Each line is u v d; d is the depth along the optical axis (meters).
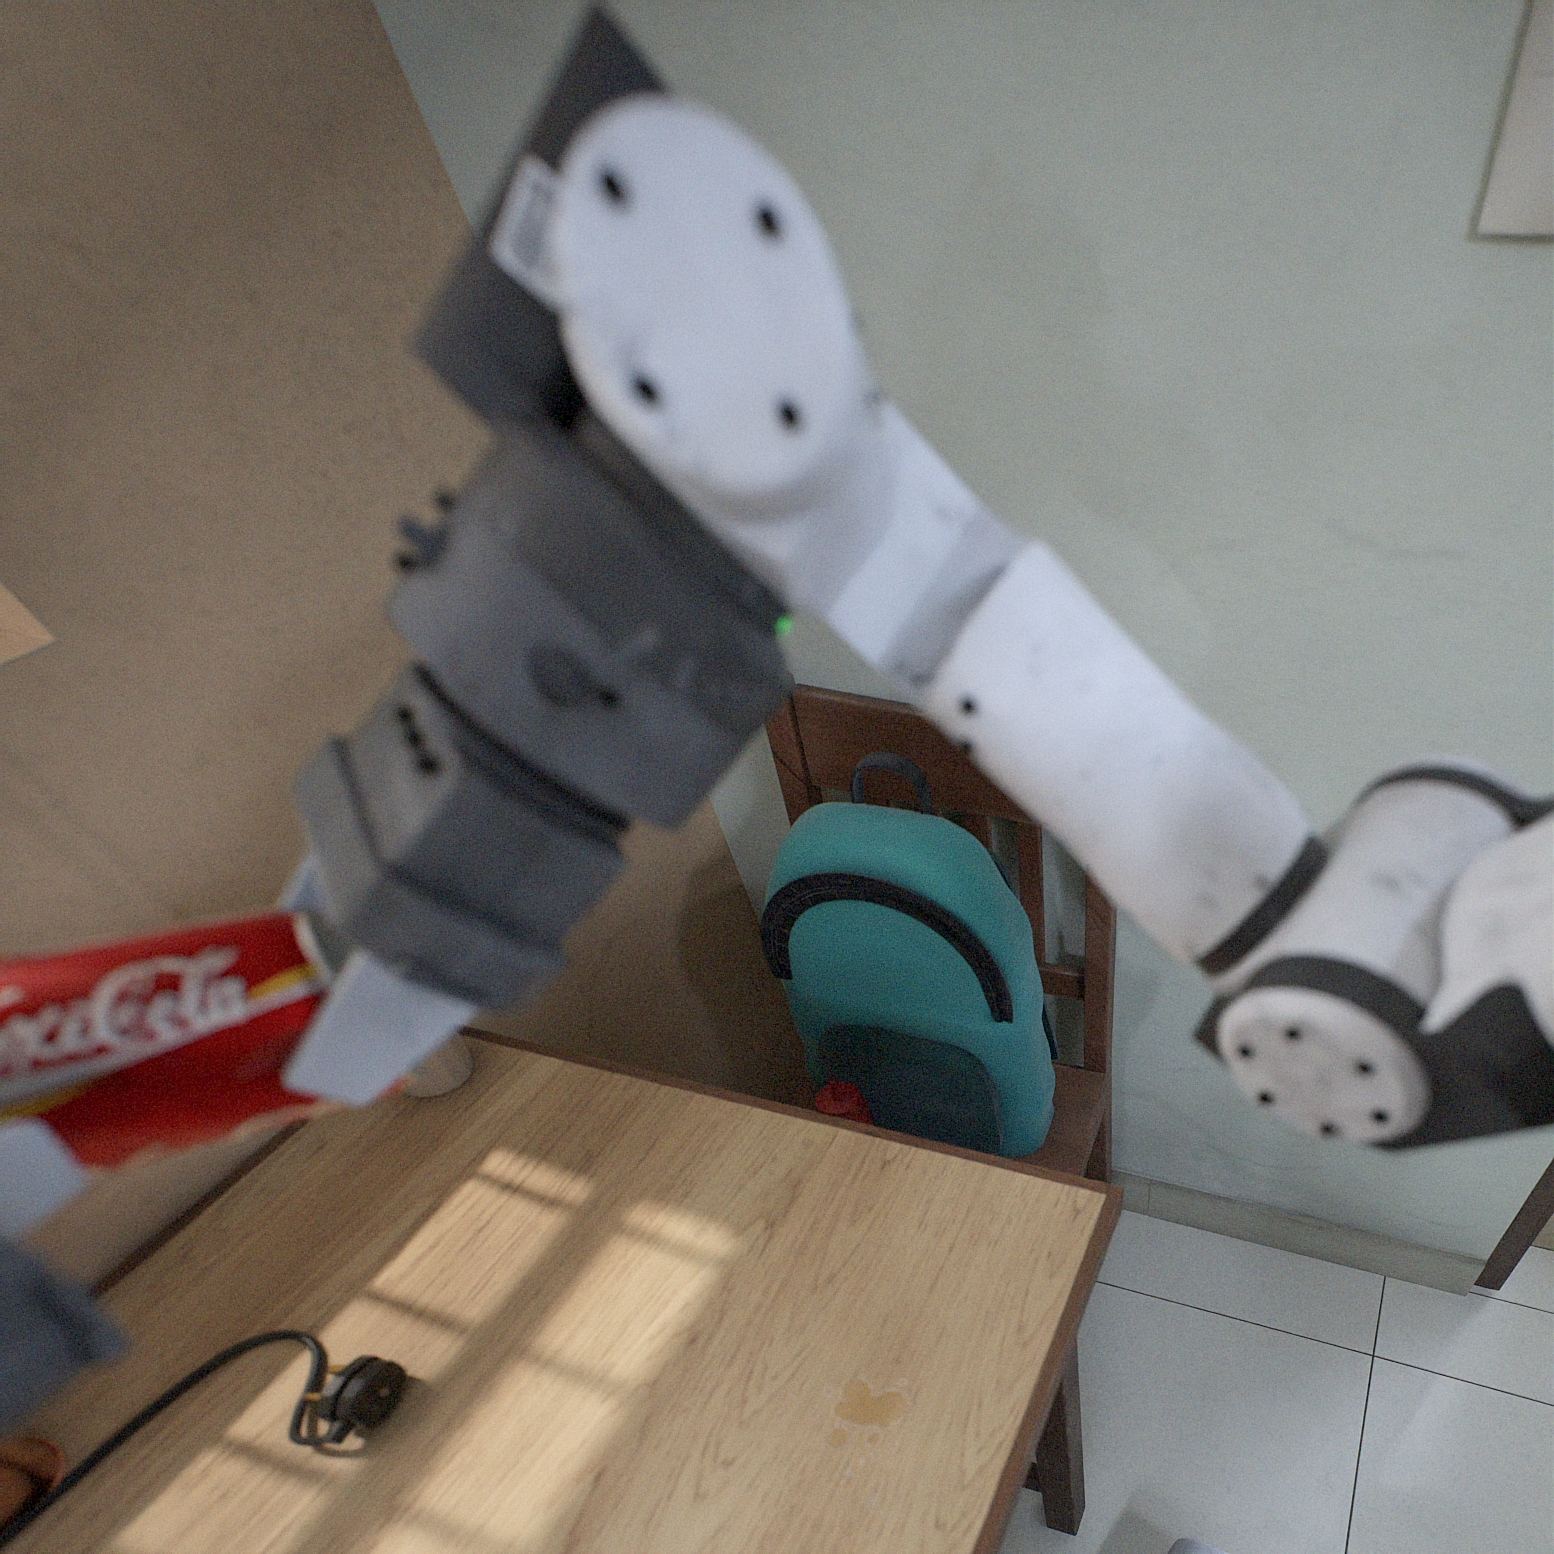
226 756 0.760
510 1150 0.827
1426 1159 1.385
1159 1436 1.461
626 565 0.289
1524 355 0.720
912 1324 0.735
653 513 0.295
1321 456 0.789
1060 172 0.721
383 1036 0.340
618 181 0.248
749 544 0.298
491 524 0.289
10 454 0.646
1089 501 0.857
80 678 0.685
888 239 0.775
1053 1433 1.067
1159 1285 1.614
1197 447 0.807
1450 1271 1.565
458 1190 0.803
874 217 0.769
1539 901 0.288
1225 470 0.813
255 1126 0.356
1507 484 0.772
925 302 0.794
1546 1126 0.316
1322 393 0.762
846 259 0.792
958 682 0.320
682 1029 1.291
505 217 0.287
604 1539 0.646
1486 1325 1.580
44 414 0.656
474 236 0.291
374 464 0.817
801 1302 0.746
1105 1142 1.435
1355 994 0.309
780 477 0.270
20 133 0.640
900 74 0.714
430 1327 0.733
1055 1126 1.248
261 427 0.749
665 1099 0.862
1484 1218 1.453
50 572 0.666
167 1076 0.330
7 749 0.663
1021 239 0.751
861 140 0.743
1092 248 0.742
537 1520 0.653
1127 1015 1.326
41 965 0.326
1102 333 0.774
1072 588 0.322
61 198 0.655
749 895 1.359
